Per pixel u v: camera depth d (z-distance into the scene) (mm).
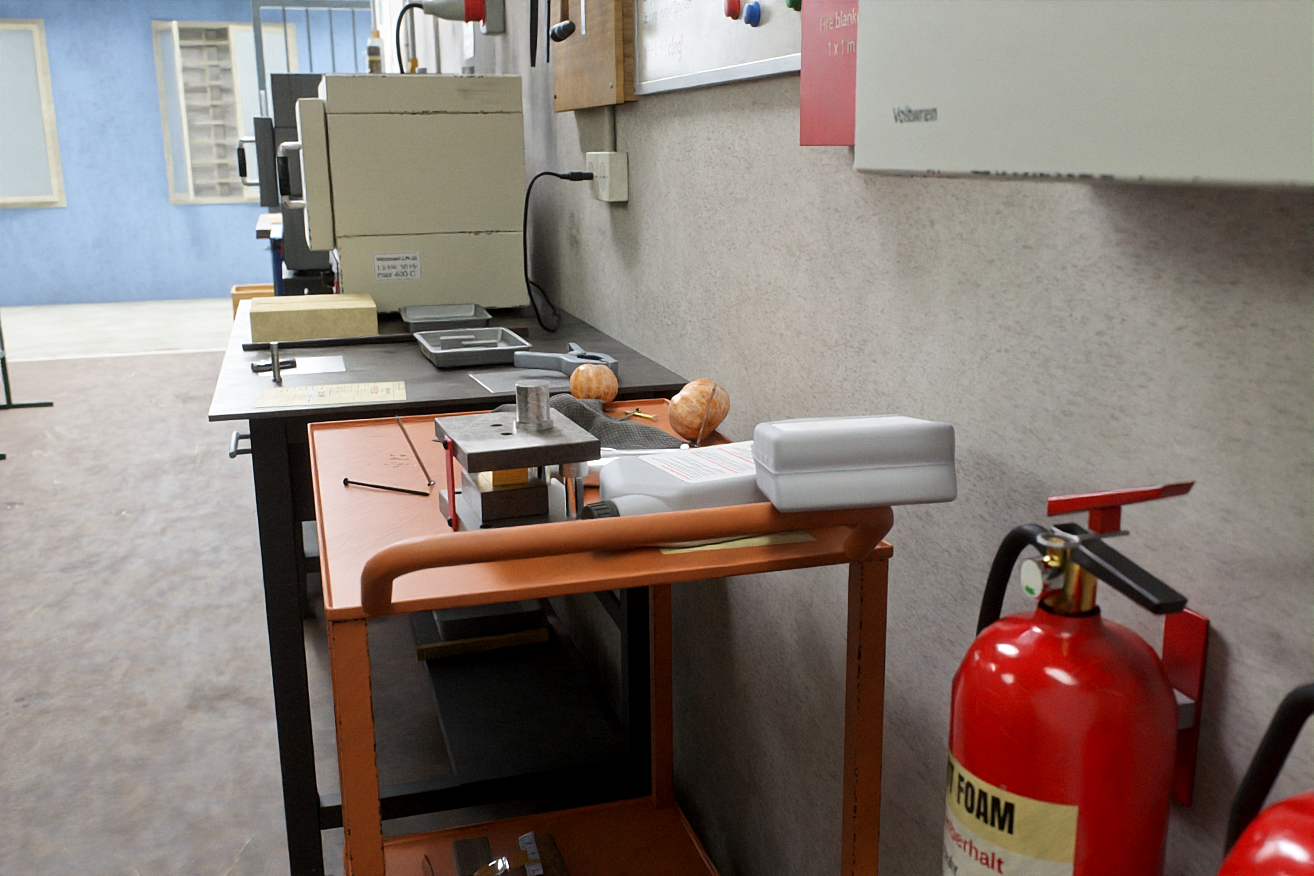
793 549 1139
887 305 1251
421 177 2579
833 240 1363
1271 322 760
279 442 1775
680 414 1510
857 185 1295
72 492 4322
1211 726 840
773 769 1682
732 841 1883
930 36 758
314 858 1933
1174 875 890
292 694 1864
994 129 698
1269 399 767
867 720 1157
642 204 2082
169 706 2646
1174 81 555
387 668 2826
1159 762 782
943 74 747
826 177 1367
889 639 1307
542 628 2545
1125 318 893
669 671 1855
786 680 1608
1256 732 800
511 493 1165
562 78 2409
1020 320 1023
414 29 4870
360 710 1013
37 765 2398
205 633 3044
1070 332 958
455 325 2410
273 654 1842
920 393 1199
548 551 938
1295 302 741
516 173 2633
